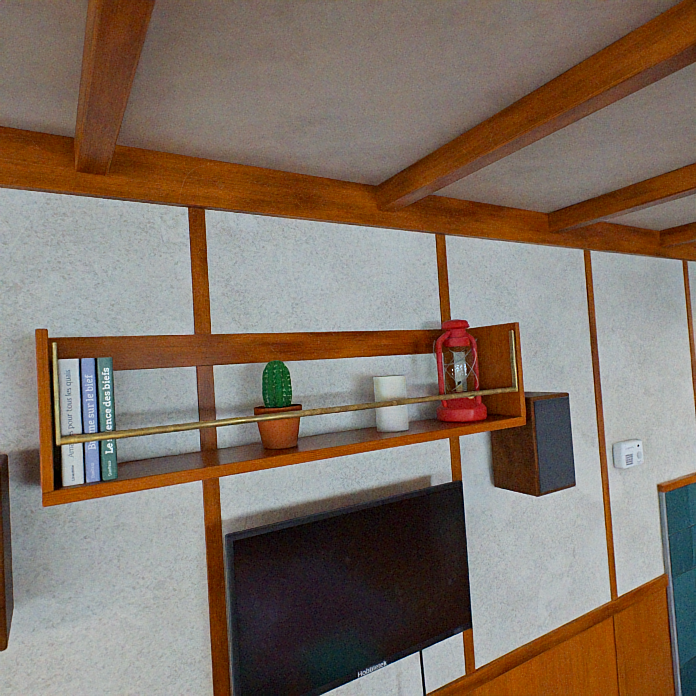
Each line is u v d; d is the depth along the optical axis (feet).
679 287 6.201
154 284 3.008
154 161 2.989
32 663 2.584
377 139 3.040
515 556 4.438
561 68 2.401
